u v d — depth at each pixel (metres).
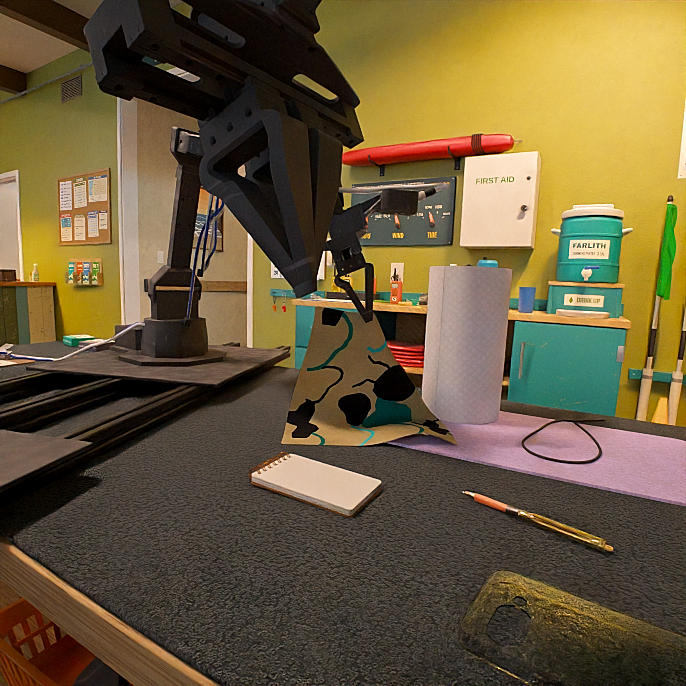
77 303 4.351
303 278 0.208
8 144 4.726
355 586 0.292
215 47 0.167
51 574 0.295
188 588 0.282
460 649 0.241
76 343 1.219
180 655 0.232
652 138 1.952
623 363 2.121
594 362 1.777
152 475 0.445
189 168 0.792
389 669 0.226
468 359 0.629
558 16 2.071
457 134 2.380
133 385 0.759
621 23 1.948
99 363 0.818
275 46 0.194
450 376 0.641
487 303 0.617
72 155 4.132
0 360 0.967
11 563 0.320
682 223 1.936
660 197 1.966
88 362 0.824
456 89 2.353
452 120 2.384
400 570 0.310
